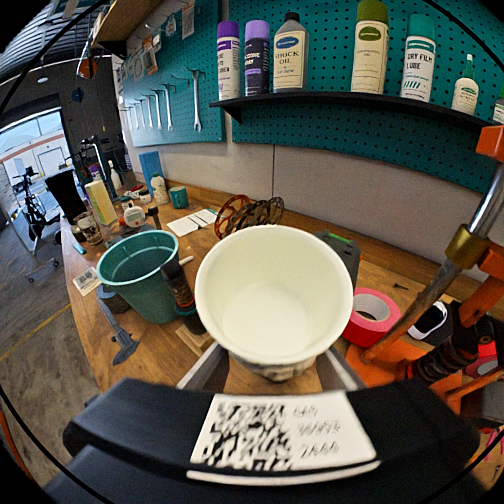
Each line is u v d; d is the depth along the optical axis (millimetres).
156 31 405
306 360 74
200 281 85
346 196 485
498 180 76
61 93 2966
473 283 337
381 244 471
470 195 282
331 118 377
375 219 466
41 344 886
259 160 594
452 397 180
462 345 120
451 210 327
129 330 327
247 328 133
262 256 131
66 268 465
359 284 450
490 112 163
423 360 210
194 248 569
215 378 73
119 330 318
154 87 653
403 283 447
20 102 1885
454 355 148
